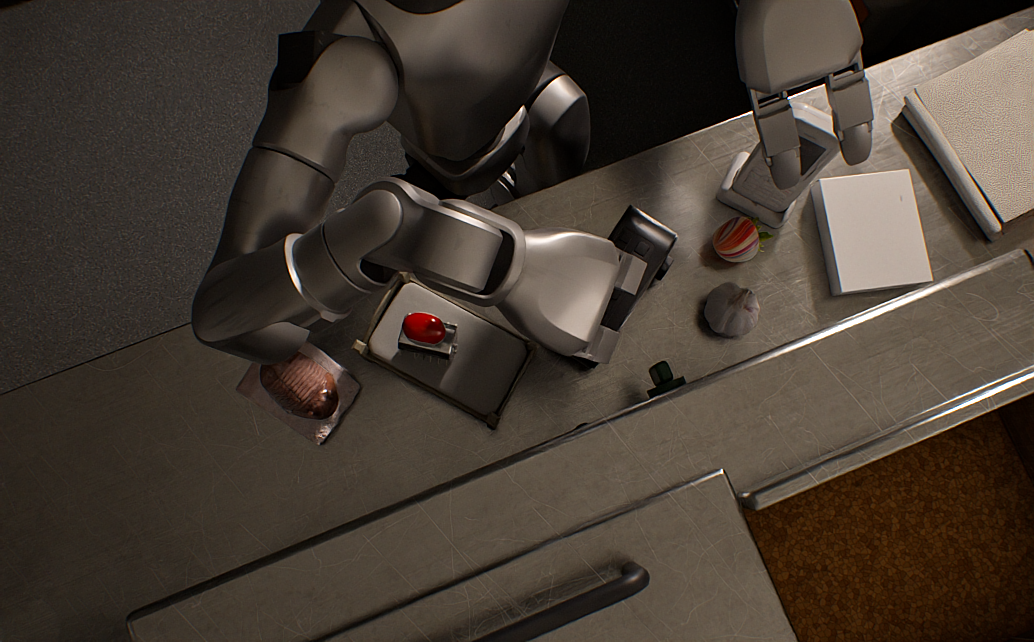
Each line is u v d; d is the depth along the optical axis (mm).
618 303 768
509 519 533
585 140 1168
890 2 1463
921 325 565
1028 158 855
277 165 616
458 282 534
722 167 863
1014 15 905
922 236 833
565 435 545
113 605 769
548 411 815
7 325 1696
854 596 632
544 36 743
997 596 636
